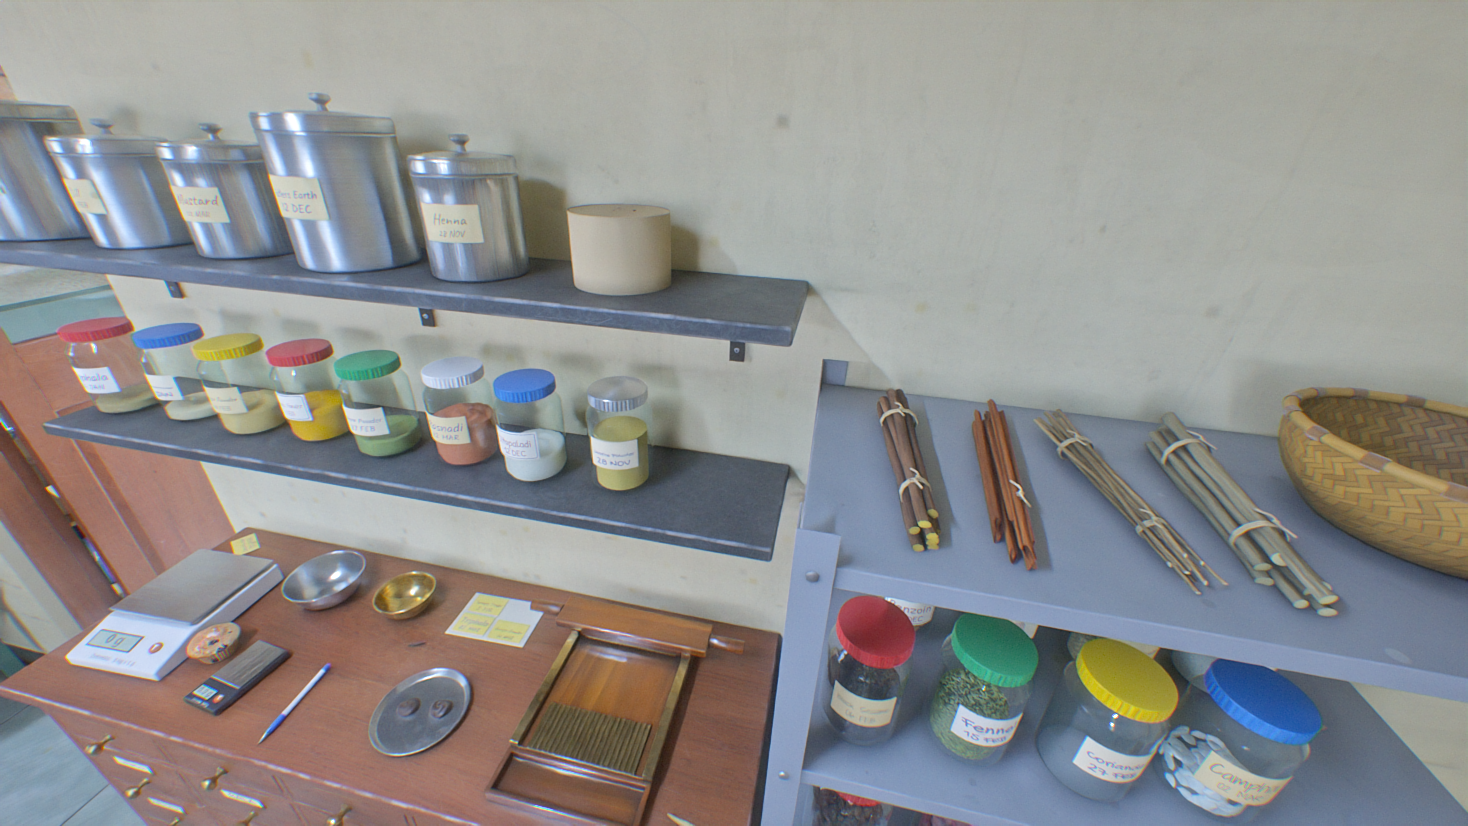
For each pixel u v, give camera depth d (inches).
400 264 29.06
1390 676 15.88
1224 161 23.79
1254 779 21.14
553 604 41.34
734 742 34.97
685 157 28.49
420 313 36.23
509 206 26.51
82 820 61.59
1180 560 18.61
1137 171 24.62
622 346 34.39
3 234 31.16
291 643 40.41
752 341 23.06
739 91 26.58
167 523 79.81
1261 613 17.33
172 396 36.34
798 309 24.91
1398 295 24.62
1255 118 22.93
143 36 31.89
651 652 39.81
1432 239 23.48
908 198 27.11
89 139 28.24
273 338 40.42
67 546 70.48
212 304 40.20
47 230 31.73
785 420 34.29
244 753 33.34
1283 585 17.88
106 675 37.63
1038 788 23.82
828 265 29.42
